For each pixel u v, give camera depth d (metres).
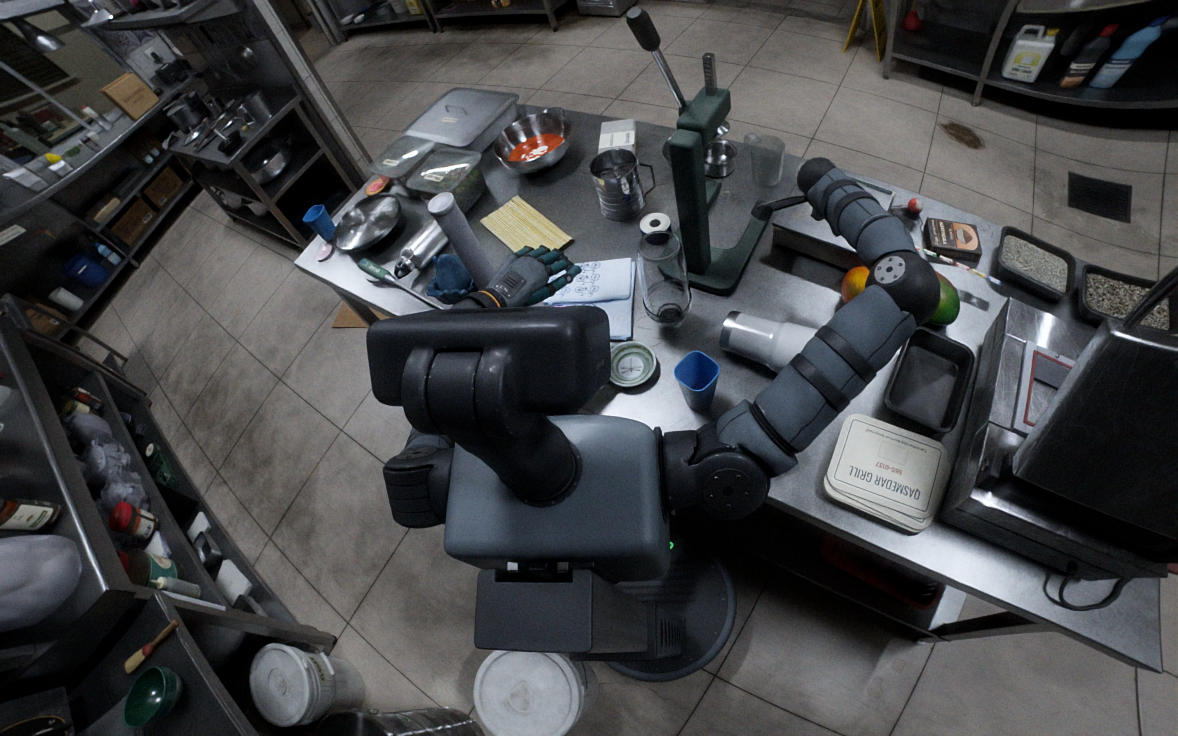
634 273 1.076
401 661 1.629
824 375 0.488
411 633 1.675
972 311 0.873
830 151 2.358
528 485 0.474
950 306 0.818
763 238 1.060
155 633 0.951
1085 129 2.108
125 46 3.276
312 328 2.537
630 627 0.625
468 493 0.544
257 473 2.167
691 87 2.839
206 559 1.779
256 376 2.478
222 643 1.284
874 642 1.354
